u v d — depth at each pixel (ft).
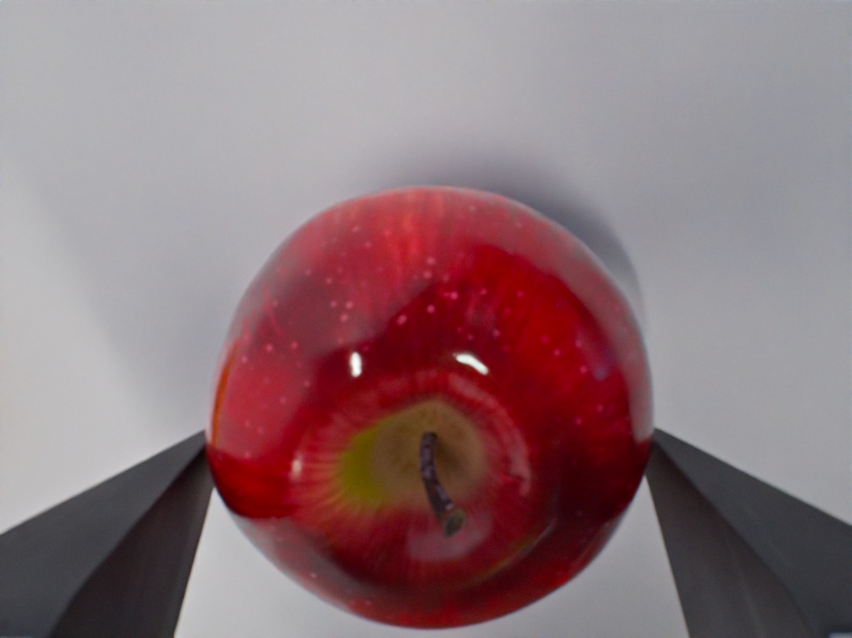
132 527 0.303
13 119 0.549
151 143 0.549
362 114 0.532
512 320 0.325
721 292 0.559
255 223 0.564
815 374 0.576
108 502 0.326
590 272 0.359
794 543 0.287
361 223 0.346
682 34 0.500
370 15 0.509
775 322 0.564
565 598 0.664
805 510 0.317
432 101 0.525
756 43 0.499
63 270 0.588
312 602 0.684
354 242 0.337
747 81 0.507
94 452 0.644
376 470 0.361
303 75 0.525
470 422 0.351
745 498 0.329
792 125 0.515
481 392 0.327
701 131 0.520
